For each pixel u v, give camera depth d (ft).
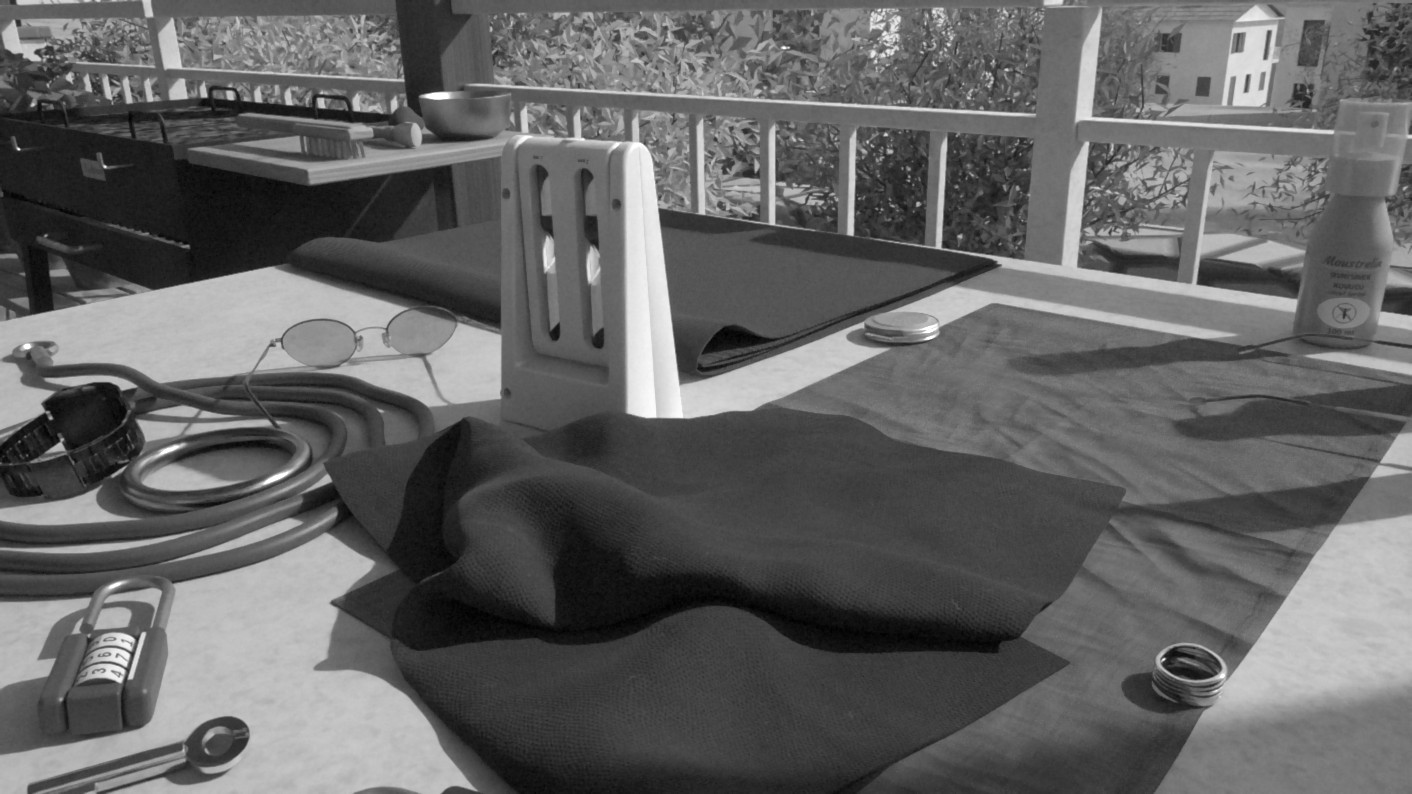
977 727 1.100
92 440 1.825
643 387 1.809
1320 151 2.912
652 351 1.815
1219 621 1.273
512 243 1.840
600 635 1.244
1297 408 1.906
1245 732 1.088
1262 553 1.420
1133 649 1.223
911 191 8.039
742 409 1.969
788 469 1.632
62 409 1.792
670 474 1.663
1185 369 2.113
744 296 2.628
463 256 3.112
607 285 1.773
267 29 12.938
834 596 1.224
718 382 2.109
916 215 7.692
